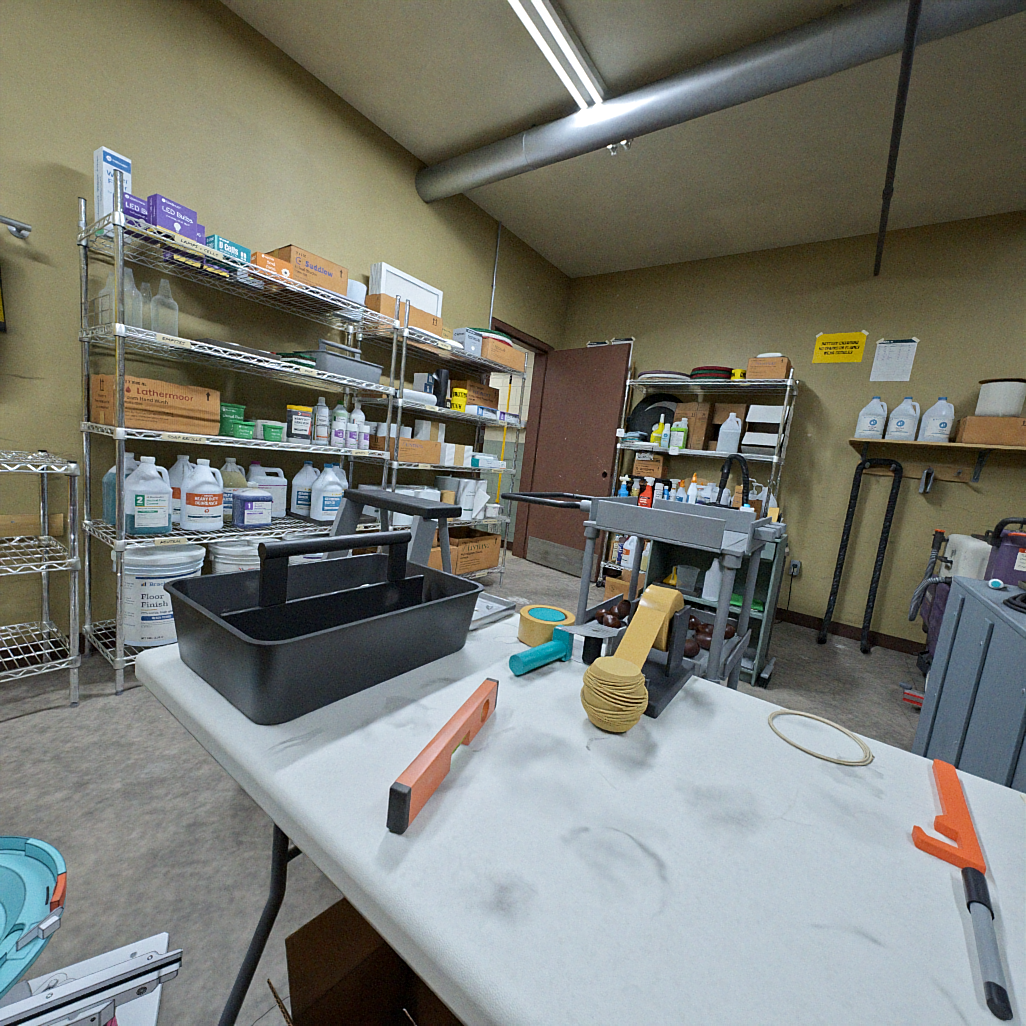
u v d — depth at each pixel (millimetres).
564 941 334
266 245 2378
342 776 469
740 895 387
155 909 1033
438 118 2634
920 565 3229
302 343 2607
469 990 306
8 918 723
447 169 2860
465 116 2594
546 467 4630
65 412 1885
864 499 3392
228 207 2219
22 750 1457
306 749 503
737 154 2656
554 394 4544
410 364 3240
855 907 389
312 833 411
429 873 374
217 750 517
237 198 2243
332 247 2656
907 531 3261
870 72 2063
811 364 3545
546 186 3165
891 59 1993
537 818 443
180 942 974
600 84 2237
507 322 4009
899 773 584
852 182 2793
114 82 1848
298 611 666
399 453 2731
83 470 1915
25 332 1764
